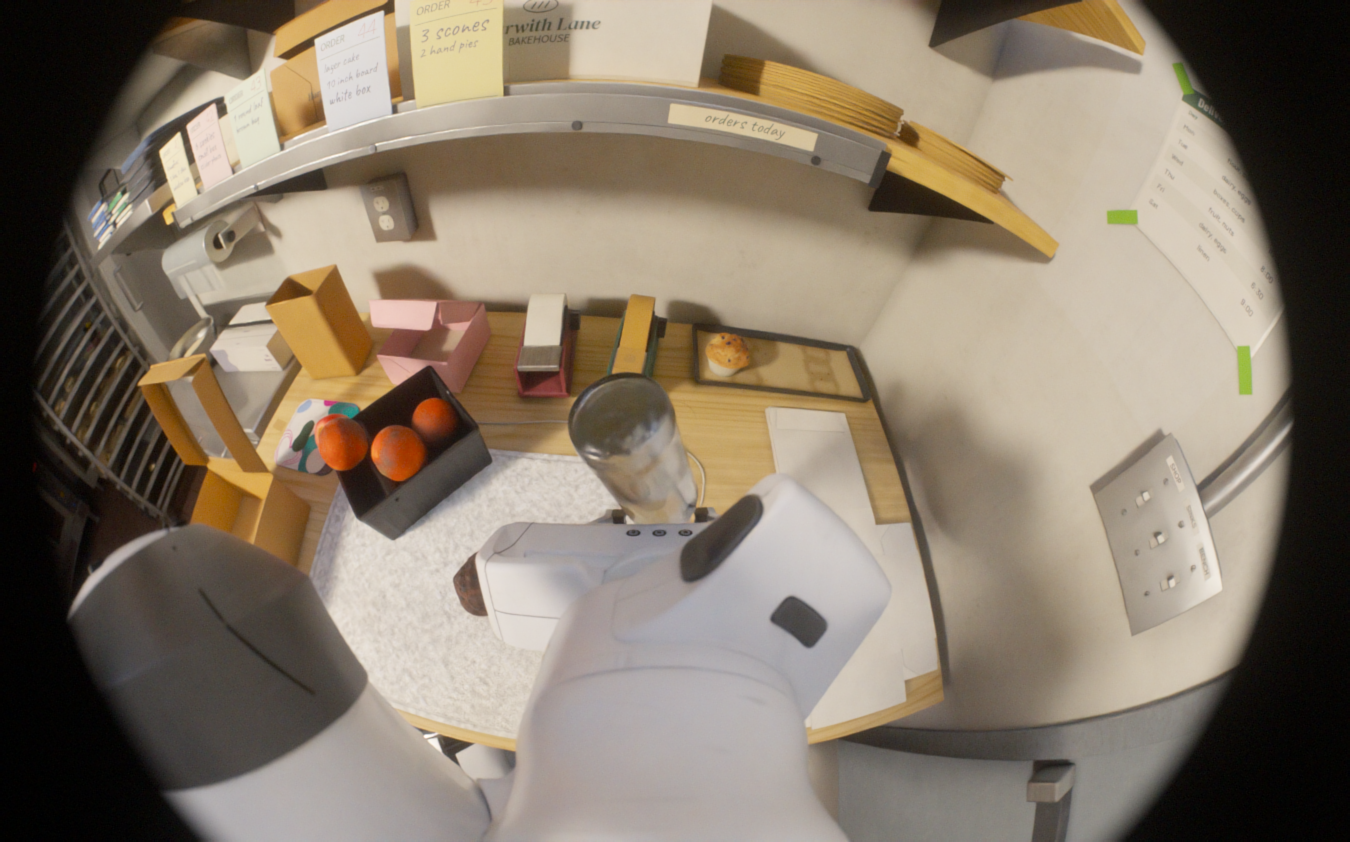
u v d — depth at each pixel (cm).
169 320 61.6
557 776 5.1
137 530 64.1
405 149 43.5
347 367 54.9
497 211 55.8
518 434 54.9
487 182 51.2
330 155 19.1
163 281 47.8
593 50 19.6
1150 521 13.4
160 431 74.3
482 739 29.2
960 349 49.1
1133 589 13.3
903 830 35.1
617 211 57.3
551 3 15.9
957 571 44.4
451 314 51.4
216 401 23.4
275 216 45.5
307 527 39.2
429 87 17.5
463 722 29.7
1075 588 22.9
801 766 6.0
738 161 49.8
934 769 38.5
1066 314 28.1
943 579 47.1
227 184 16.4
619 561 16.3
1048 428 31.6
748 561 9.2
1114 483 18.8
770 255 63.6
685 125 21.7
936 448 54.2
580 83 19.5
